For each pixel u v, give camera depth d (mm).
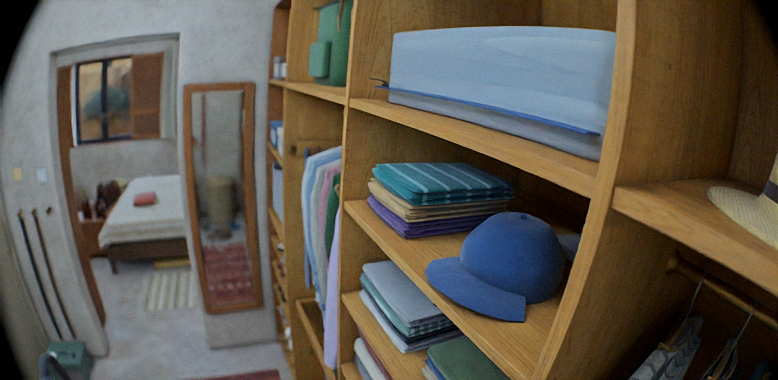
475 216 771
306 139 1578
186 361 2164
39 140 1332
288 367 2337
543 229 550
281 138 1644
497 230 551
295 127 1536
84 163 4279
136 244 2970
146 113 4567
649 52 243
